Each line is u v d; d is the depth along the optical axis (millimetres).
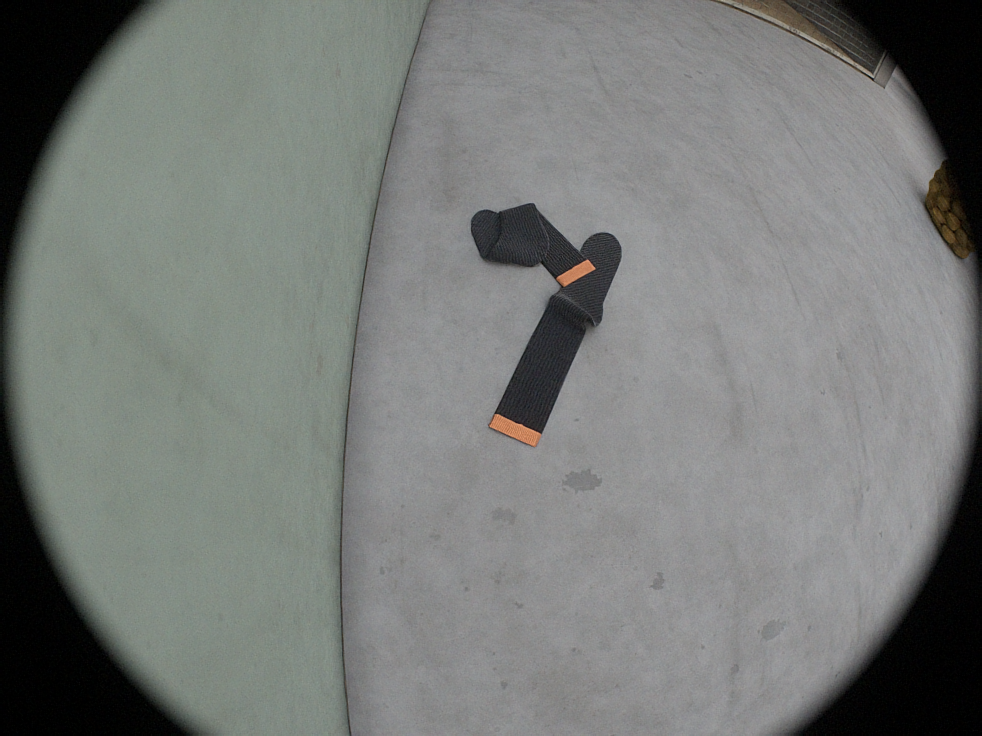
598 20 1117
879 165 980
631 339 602
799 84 1145
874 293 694
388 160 734
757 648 409
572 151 770
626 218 702
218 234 220
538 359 577
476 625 433
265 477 288
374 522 479
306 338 391
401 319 596
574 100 855
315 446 410
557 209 699
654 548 479
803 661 388
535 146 769
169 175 160
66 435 97
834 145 958
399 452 518
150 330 159
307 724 254
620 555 475
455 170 728
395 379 559
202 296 208
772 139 892
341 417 511
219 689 155
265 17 211
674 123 854
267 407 301
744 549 476
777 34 1464
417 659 409
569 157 761
